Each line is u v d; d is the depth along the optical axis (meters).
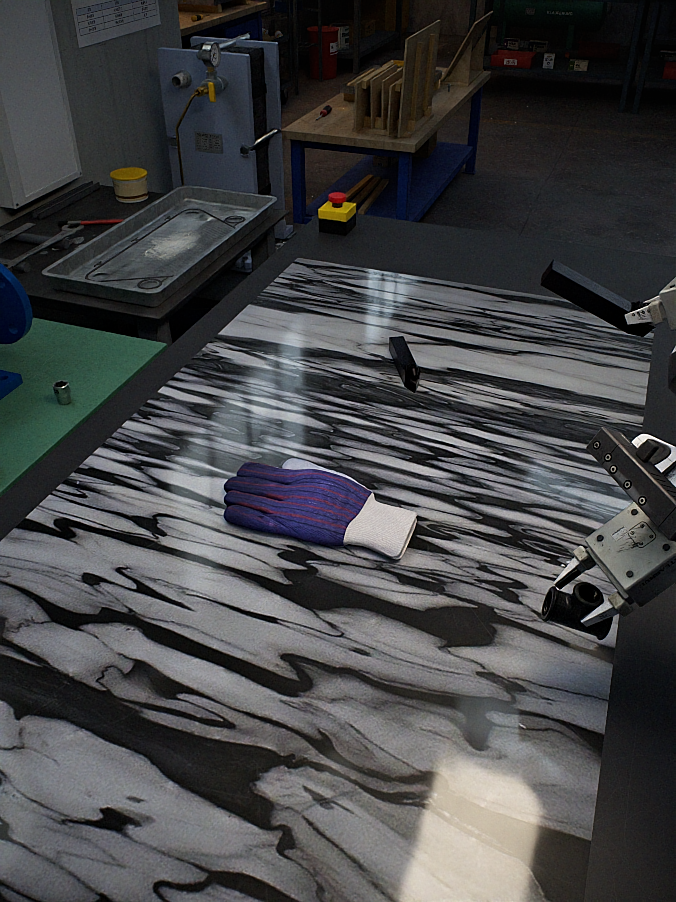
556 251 1.750
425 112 3.678
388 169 4.380
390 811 0.715
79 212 2.034
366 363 1.352
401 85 3.357
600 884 0.667
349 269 1.663
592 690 0.820
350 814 0.712
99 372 1.438
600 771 0.750
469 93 4.153
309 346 1.399
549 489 1.082
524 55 6.403
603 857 0.685
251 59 2.275
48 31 1.949
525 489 1.082
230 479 1.067
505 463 1.129
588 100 6.328
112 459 1.133
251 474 1.071
